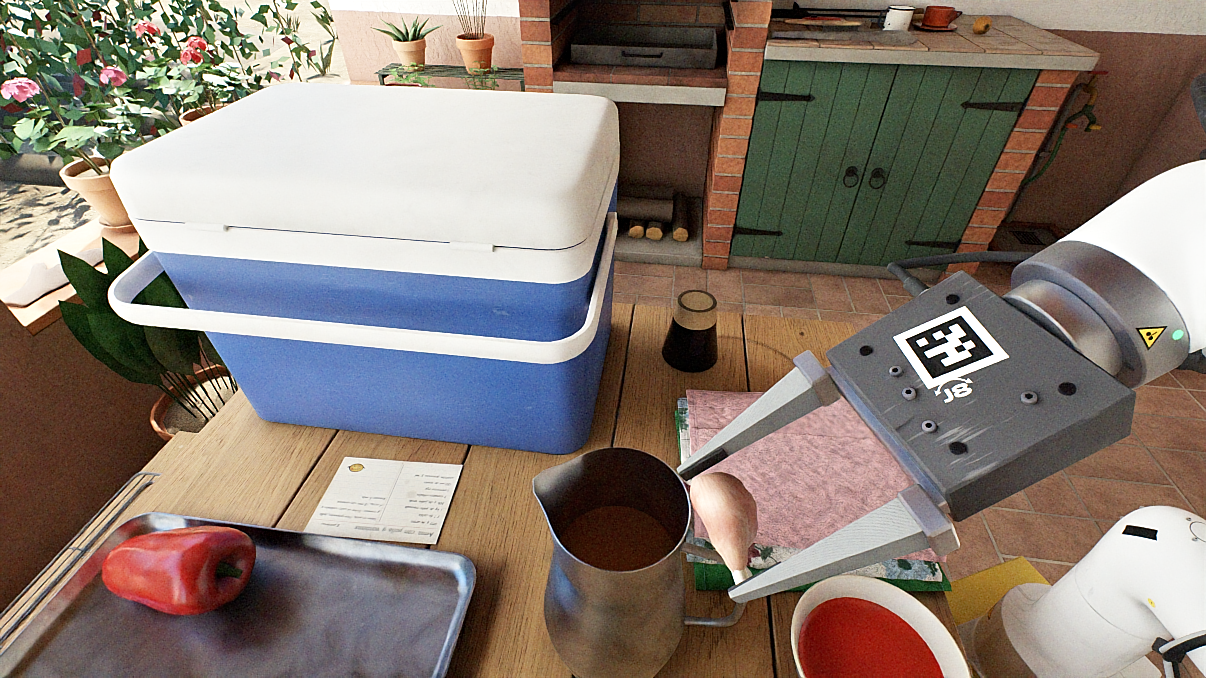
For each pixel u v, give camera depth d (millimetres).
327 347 615
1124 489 1533
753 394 740
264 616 531
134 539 533
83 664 499
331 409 689
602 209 580
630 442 703
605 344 806
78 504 1355
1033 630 575
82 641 514
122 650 508
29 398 1228
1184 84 2250
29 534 1253
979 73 1797
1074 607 525
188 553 496
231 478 661
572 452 691
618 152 687
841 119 1945
